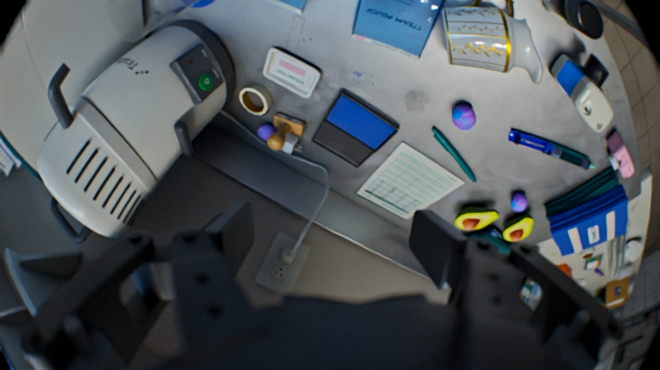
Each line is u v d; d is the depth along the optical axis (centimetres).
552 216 27.5
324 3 21.3
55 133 12.7
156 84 22.9
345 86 31.7
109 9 15.3
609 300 31.0
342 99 32.4
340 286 50.7
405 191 46.5
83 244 30.9
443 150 34.1
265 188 51.9
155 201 42.6
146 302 5.1
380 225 58.8
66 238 28.5
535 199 31.5
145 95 21.8
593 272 39.3
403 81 27.3
